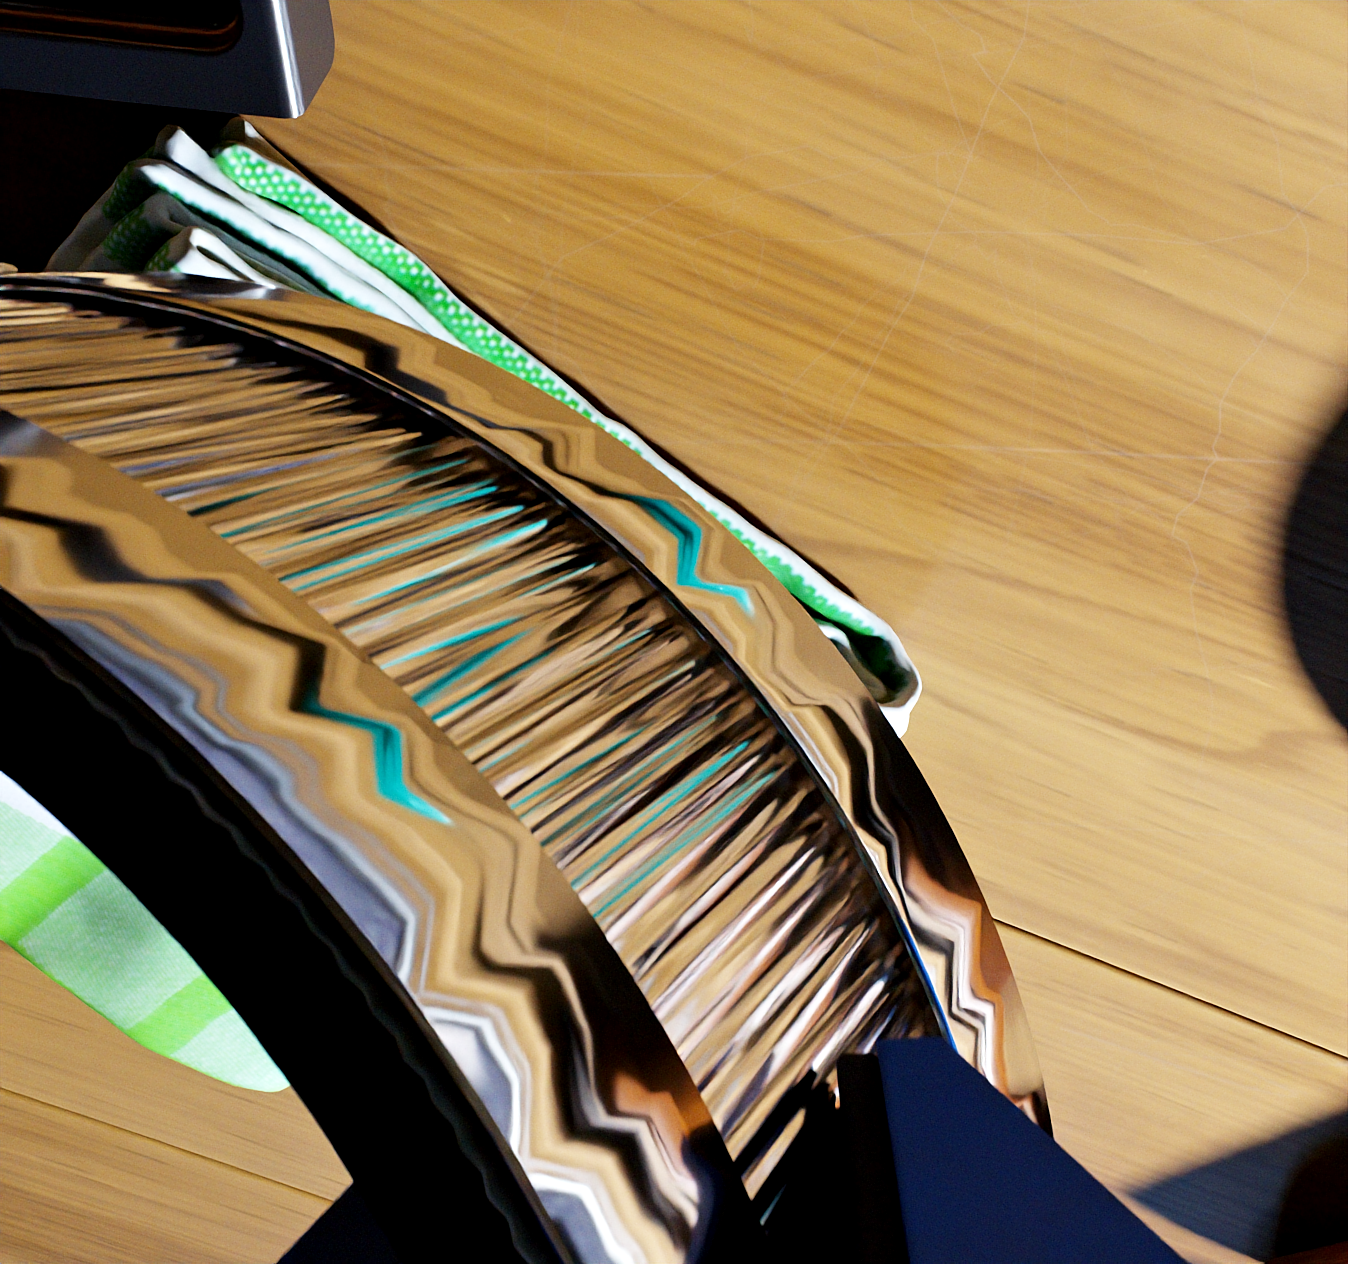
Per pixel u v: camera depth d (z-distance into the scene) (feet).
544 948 0.279
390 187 1.186
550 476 0.393
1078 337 1.168
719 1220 0.283
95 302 0.418
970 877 0.422
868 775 0.400
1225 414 1.185
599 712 0.341
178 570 0.286
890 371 1.207
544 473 0.392
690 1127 0.286
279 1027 0.255
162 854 0.256
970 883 0.420
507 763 0.310
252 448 0.348
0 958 1.794
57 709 0.258
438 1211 0.252
